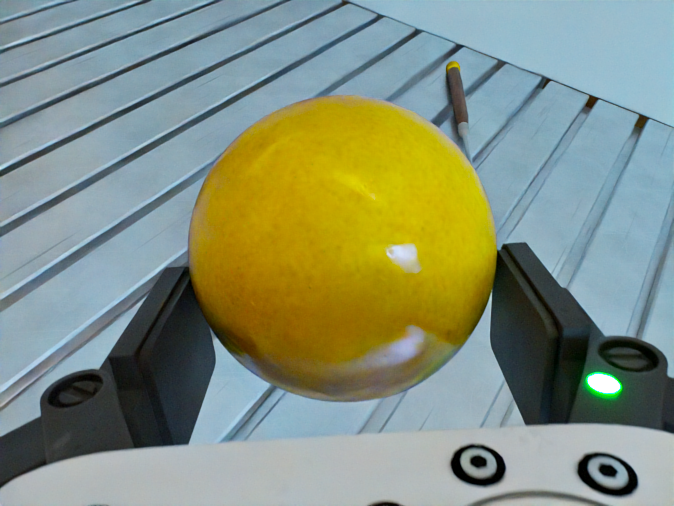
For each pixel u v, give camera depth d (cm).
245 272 10.3
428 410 26.4
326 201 9.7
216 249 10.6
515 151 43.2
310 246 9.8
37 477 6.7
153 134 39.5
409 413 26.1
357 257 9.8
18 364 25.6
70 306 28.3
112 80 44.0
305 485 6.0
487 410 26.7
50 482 6.5
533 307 10.4
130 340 10.2
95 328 28.4
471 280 10.8
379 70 50.2
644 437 6.5
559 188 40.4
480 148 43.2
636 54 47.3
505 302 12.4
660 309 32.8
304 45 52.1
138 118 40.7
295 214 9.8
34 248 30.7
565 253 35.4
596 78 50.3
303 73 48.2
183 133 40.0
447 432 6.8
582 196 40.0
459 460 6.1
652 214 39.4
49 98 41.3
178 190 36.6
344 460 6.4
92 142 38.1
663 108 48.5
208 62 47.7
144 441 9.9
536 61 52.6
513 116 49.4
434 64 53.5
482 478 5.9
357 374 11.0
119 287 29.5
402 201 9.9
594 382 8.4
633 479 5.7
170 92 43.7
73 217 32.8
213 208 10.9
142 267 30.6
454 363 28.4
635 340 9.3
